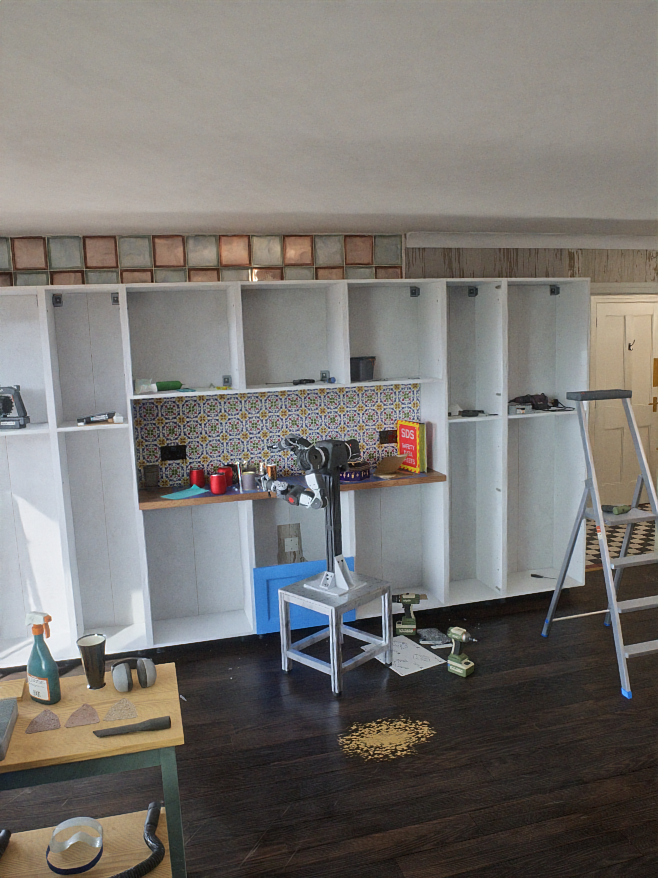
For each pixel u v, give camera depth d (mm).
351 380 4147
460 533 4680
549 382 4704
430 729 3115
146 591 3824
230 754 2977
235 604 4334
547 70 1650
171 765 1826
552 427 4757
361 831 2473
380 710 3294
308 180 2766
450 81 1712
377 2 1283
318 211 3463
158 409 4069
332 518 3564
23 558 3963
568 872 2229
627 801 2561
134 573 4142
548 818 2494
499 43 1486
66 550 3682
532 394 4682
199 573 4247
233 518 4256
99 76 1588
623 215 3848
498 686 3473
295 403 4280
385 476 4154
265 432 4255
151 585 4179
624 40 1477
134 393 3825
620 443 6768
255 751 2994
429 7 1309
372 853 2361
